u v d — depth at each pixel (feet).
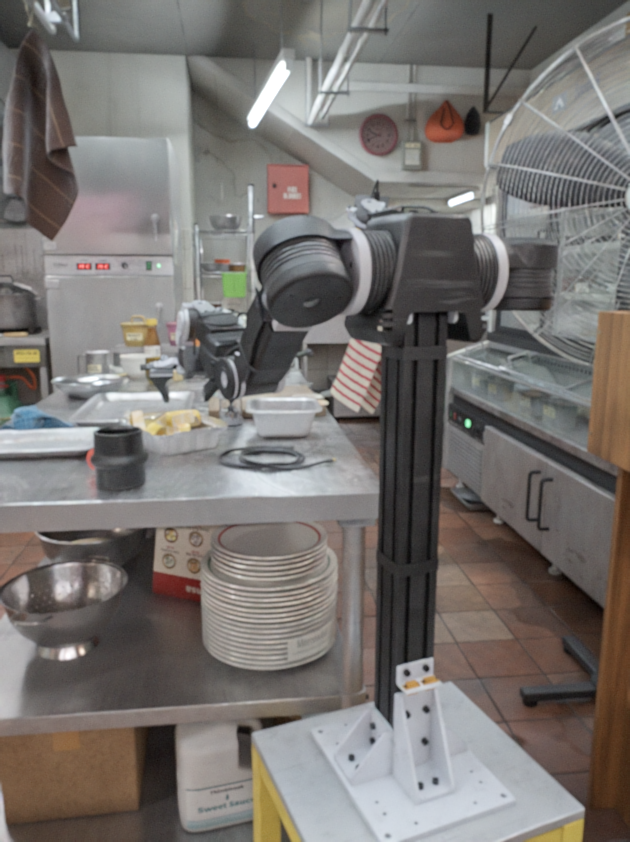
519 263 2.799
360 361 4.709
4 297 12.626
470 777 3.101
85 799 4.291
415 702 3.069
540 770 3.193
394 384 2.833
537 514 8.584
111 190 12.047
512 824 2.875
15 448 4.443
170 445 4.253
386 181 14.902
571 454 8.290
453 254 2.644
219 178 17.173
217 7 11.518
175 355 12.754
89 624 4.146
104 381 6.806
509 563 9.364
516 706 6.204
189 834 4.181
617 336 4.085
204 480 3.748
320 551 4.224
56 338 12.434
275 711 3.858
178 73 14.043
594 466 7.763
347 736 3.215
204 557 4.366
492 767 3.212
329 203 17.615
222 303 16.655
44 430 4.675
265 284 2.537
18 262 14.366
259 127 16.277
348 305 2.642
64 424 4.850
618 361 4.080
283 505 3.508
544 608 8.074
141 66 13.934
